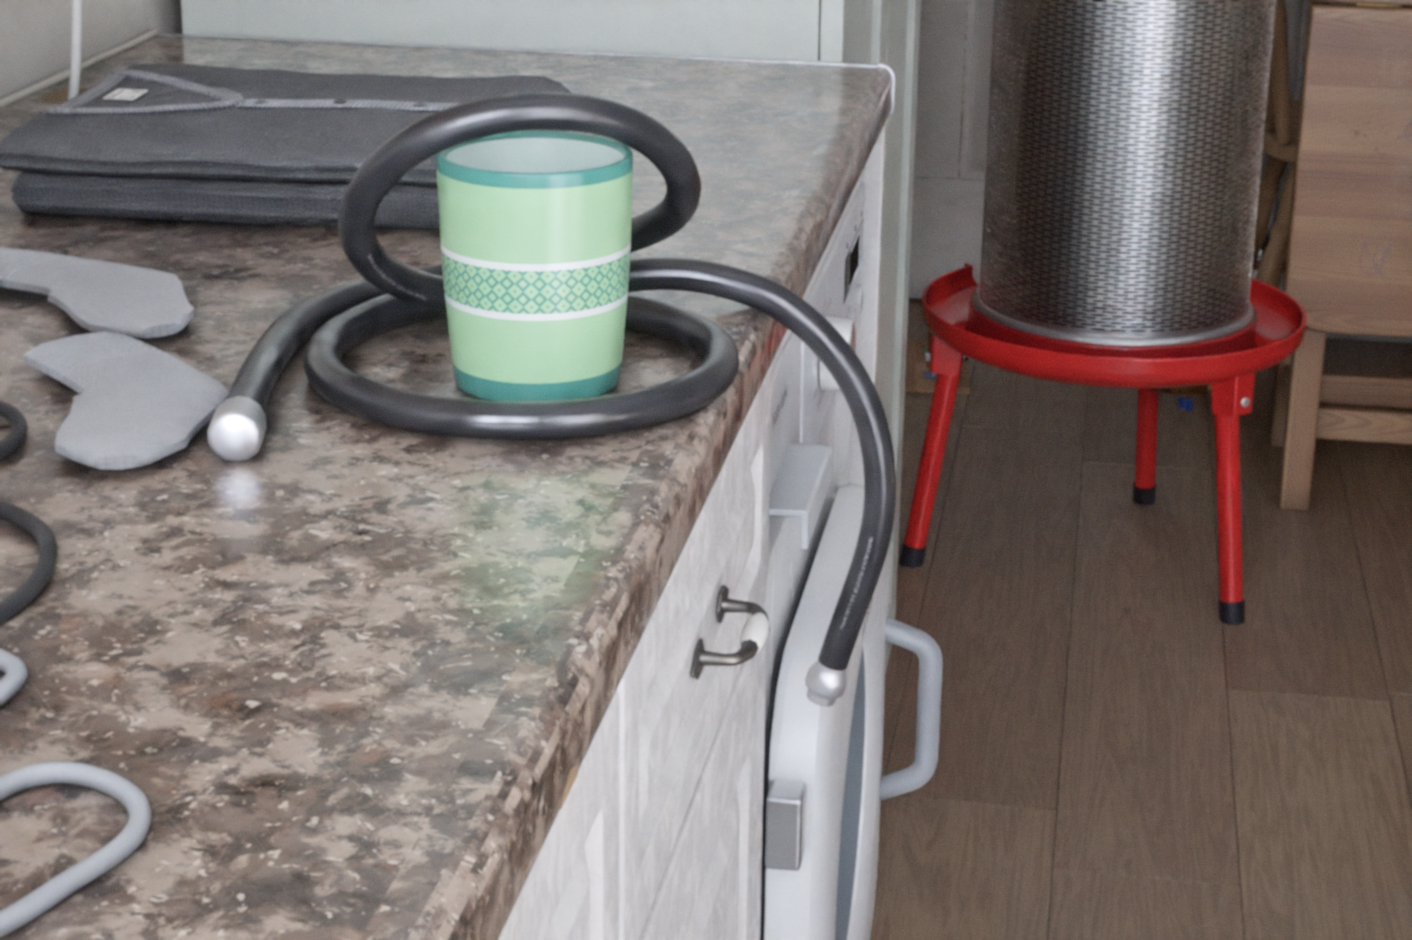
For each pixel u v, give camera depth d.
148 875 0.736
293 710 0.843
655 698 1.073
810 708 1.564
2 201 1.499
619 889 1.007
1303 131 3.405
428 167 1.429
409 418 1.103
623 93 1.827
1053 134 3.104
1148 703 3.005
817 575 1.716
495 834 0.770
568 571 0.962
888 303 2.661
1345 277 3.462
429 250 1.405
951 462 3.804
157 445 1.060
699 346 1.205
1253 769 2.843
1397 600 3.316
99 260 1.376
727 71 1.911
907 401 4.079
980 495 3.670
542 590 0.944
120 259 1.379
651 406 1.113
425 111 1.535
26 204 1.462
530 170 1.189
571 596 0.938
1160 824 2.716
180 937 0.703
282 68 1.900
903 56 2.638
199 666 0.875
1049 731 2.929
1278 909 2.547
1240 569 3.222
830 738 1.567
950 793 2.778
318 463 1.073
